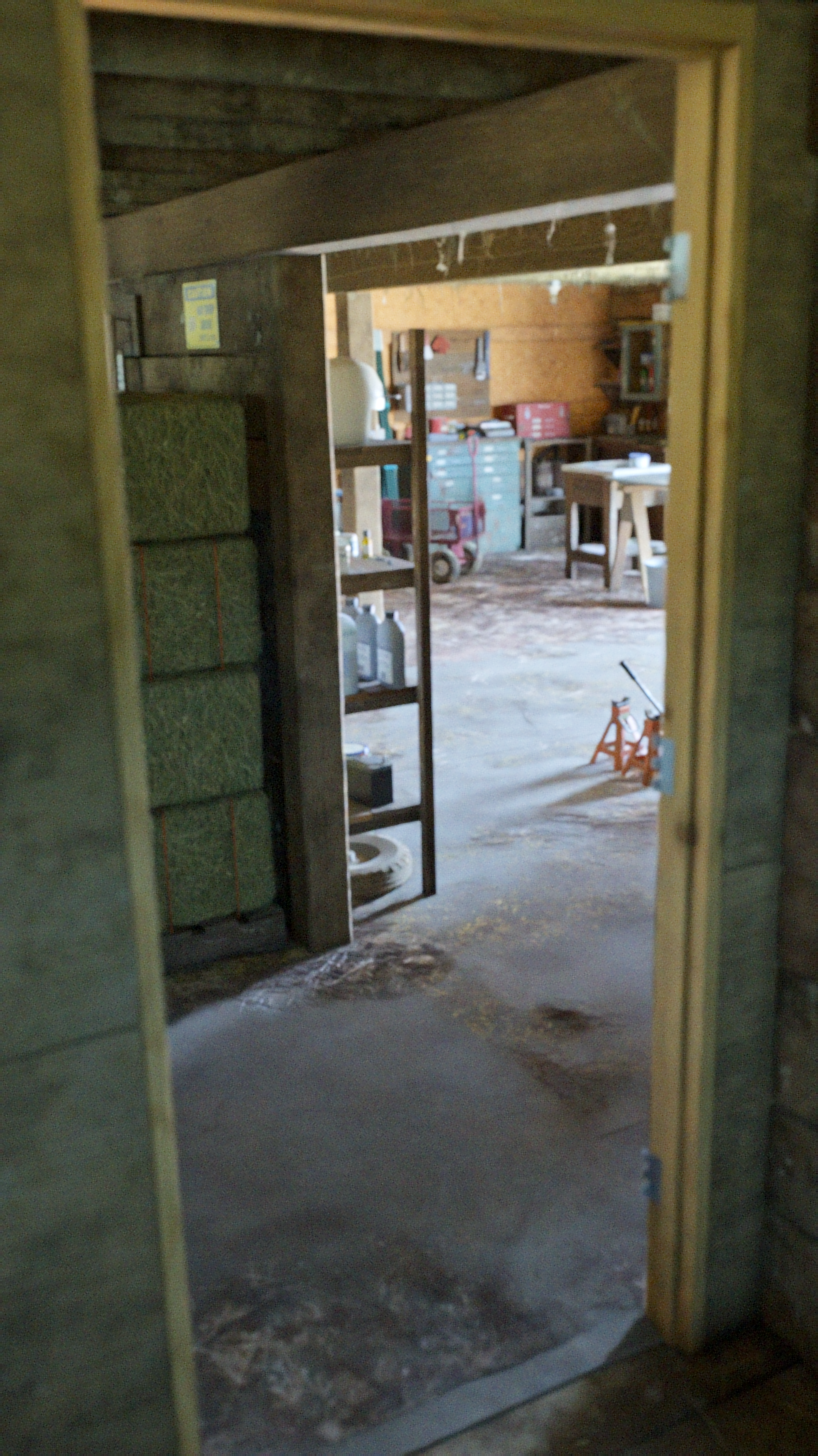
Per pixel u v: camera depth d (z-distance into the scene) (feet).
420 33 5.337
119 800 5.232
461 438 35.851
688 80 6.125
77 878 5.220
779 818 7.031
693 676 6.685
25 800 5.051
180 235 12.782
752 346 6.244
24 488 4.793
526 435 37.265
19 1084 5.294
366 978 12.338
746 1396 7.368
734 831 6.893
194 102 8.566
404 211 9.221
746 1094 7.391
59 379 4.768
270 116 8.827
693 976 7.093
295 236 10.704
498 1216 8.931
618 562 30.379
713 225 6.128
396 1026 11.455
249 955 12.843
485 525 33.070
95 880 5.258
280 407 11.578
